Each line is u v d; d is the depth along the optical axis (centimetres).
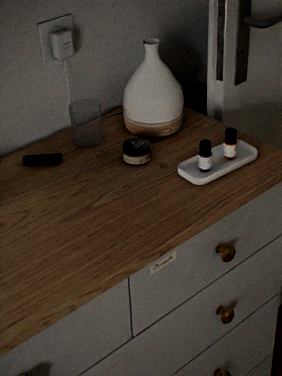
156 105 130.4
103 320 105.1
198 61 163.8
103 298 102.7
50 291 97.4
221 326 134.1
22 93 130.7
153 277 109.9
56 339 98.8
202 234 115.0
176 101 132.2
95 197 117.9
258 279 137.0
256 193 119.5
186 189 119.1
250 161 125.7
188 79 164.0
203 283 122.1
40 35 127.0
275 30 149.0
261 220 127.6
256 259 132.7
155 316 115.3
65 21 129.7
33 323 92.0
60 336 99.2
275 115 163.6
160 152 130.5
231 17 136.4
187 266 115.9
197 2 154.9
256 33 144.6
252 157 125.5
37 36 127.7
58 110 138.9
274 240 134.8
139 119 132.6
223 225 118.6
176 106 132.6
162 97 130.2
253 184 119.7
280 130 168.1
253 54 146.9
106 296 103.1
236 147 125.4
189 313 123.0
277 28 149.2
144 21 145.6
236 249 125.4
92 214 113.5
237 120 153.1
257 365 155.0
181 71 161.0
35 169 126.7
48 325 94.2
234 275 129.1
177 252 111.9
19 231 110.1
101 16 136.6
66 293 96.9
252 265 132.6
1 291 97.8
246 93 151.2
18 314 93.6
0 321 92.5
